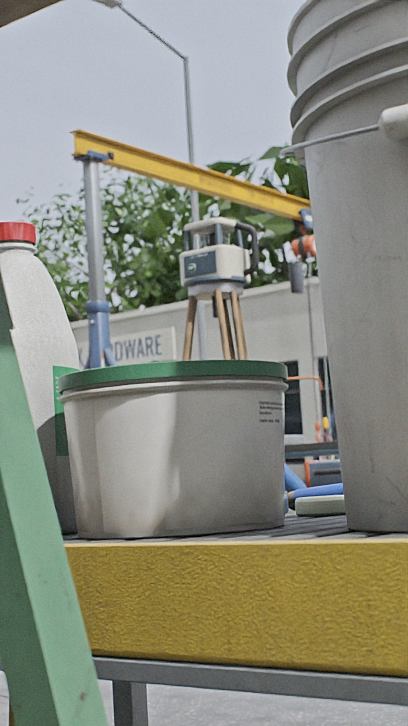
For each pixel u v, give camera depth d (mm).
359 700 604
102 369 823
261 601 647
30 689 508
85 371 834
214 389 817
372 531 714
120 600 714
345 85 716
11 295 942
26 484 537
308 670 631
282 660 635
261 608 646
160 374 807
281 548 640
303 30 765
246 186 8248
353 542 611
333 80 727
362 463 720
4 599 522
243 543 657
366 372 709
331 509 1025
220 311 3216
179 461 807
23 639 512
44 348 946
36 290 961
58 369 957
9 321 575
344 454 752
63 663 510
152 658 699
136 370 811
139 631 703
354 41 708
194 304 3299
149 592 700
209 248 3252
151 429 810
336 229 734
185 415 809
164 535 806
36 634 507
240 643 654
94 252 6750
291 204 8743
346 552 613
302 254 8779
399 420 685
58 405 951
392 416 690
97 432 830
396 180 684
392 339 688
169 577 690
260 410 840
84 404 840
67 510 948
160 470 808
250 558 653
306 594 628
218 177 7965
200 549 676
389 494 694
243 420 827
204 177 7823
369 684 600
